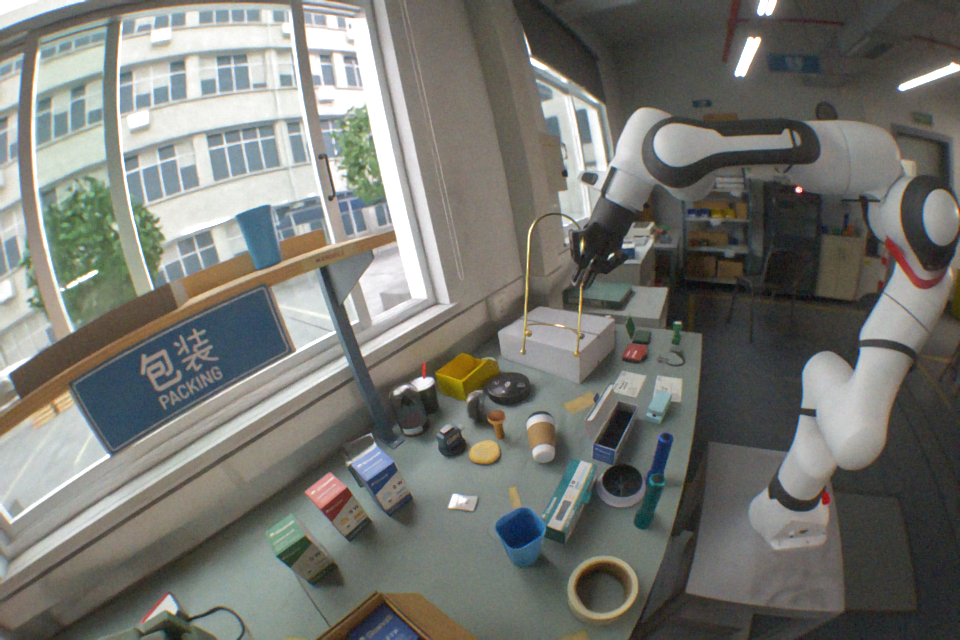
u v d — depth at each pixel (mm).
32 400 88
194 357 240
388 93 786
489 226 1134
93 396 149
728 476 523
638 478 466
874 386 170
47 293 224
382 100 777
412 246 965
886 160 104
